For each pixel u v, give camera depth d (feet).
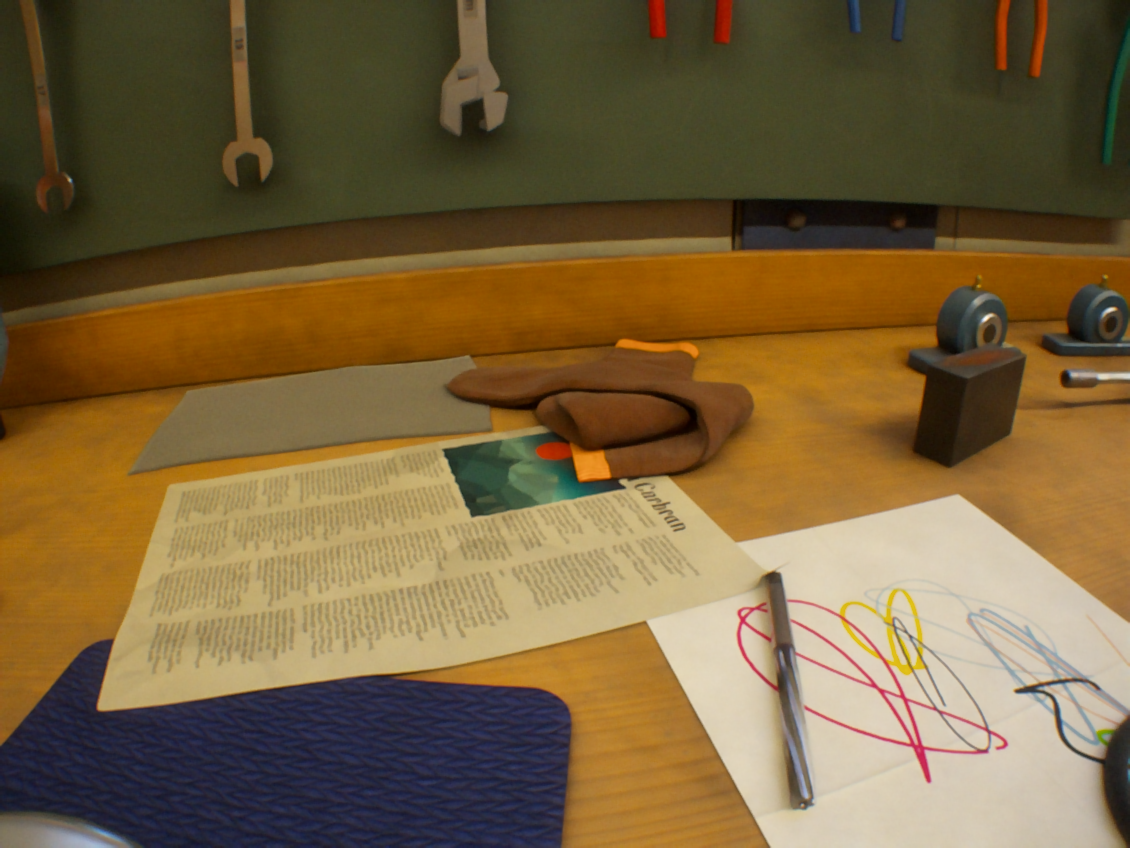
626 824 0.643
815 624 0.911
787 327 2.158
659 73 1.775
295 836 0.605
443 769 0.700
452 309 1.971
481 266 1.947
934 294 2.198
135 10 1.462
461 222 1.954
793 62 1.808
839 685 0.799
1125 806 0.543
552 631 0.931
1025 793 0.598
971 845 0.555
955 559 1.016
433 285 1.935
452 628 0.941
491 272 1.947
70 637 0.886
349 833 0.615
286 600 1.000
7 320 1.796
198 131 1.633
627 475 1.317
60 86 1.494
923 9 1.780
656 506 1.226
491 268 1.944
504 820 0.637
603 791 0.685
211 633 0.909
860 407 1.605
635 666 0.866
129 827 0.585
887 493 1.229
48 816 0.363
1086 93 1.957
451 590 1.021
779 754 0.710
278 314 1.891
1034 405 1.577
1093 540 1.016
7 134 1.508
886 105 1.893
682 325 2.100
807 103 1.862
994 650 0.813
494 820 0.637
